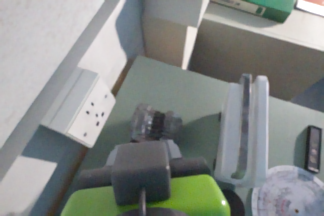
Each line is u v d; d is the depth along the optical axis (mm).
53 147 254
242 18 604
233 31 609
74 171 382
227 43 662
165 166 100
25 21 186
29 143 211
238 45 652
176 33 441
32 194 244
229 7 622
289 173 344
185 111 395
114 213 97
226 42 659
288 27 590
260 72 729
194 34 568
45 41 216
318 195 330
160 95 409
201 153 362
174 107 398
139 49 505
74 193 114
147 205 101
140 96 408
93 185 121
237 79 817
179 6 345
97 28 272
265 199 327
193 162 140
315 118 389
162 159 106
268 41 594
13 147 206
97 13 283
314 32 582
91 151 363
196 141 371
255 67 715
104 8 287
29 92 218
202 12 364
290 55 611
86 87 231
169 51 509
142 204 87
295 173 343
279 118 389
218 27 616
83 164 354
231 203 305
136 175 97
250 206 327
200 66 831
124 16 321
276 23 596
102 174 132
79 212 99
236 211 301
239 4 599
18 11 177
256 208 322
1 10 163
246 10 607
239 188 338
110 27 291
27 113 221
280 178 340
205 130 379
